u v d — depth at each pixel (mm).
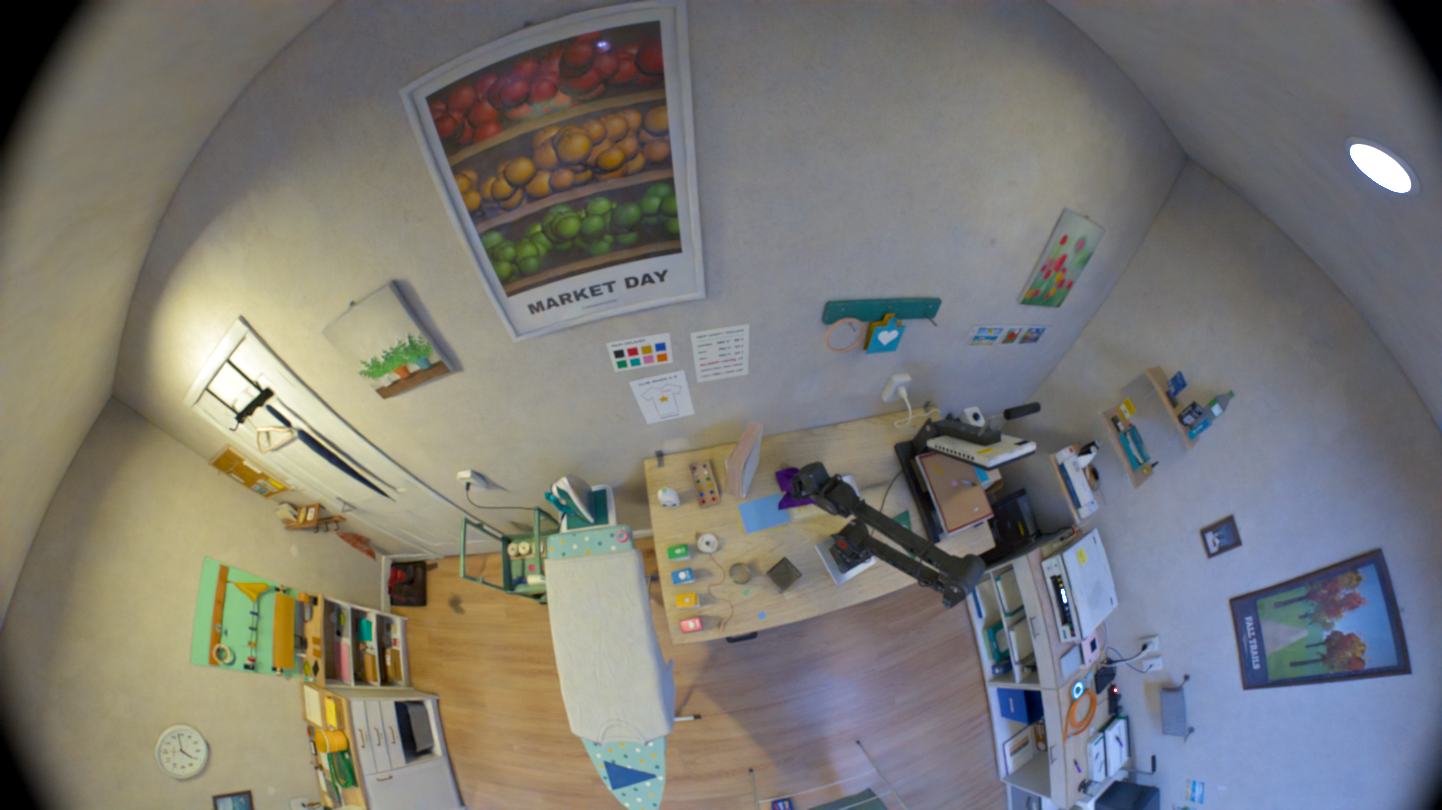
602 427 1083
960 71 295
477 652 1604
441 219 399
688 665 1684
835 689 1591
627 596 1087
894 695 1537
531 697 1506
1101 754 549
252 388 356
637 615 1055
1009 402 1587
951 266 759
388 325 500
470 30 141
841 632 1760
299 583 843
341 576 1242
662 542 1147
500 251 504
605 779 741
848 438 1331
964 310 916
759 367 1002
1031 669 1137
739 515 1192
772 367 1013
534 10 158
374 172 247
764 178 527
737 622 1018
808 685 1614
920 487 1186
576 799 1165
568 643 993
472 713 1370
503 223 460
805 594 1058
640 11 207
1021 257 726
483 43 171
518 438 1023
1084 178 440
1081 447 1235
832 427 1355
